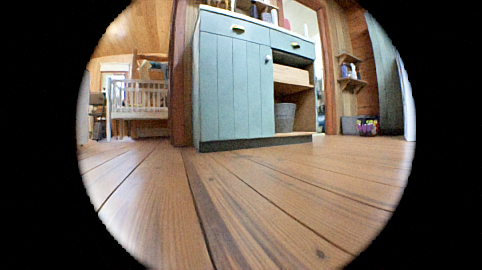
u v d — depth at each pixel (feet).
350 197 0.920
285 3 7.648
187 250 0.542
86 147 3.846
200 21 2.686
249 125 3.118
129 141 6.156
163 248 0.539
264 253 0.530
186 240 0.602
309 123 4.323
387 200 0.790
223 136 2.871
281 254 0.519
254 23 3.184
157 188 1.181
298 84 3.867
